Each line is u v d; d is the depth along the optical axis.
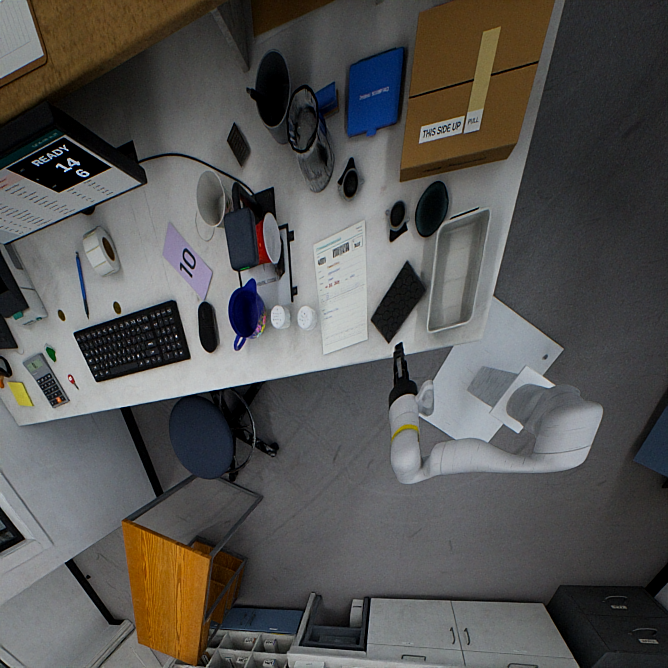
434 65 0.567
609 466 1.594
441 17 0.537
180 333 0.982
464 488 1.830
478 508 1.888
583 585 2.062
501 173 0.663
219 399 1.598
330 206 0.748
